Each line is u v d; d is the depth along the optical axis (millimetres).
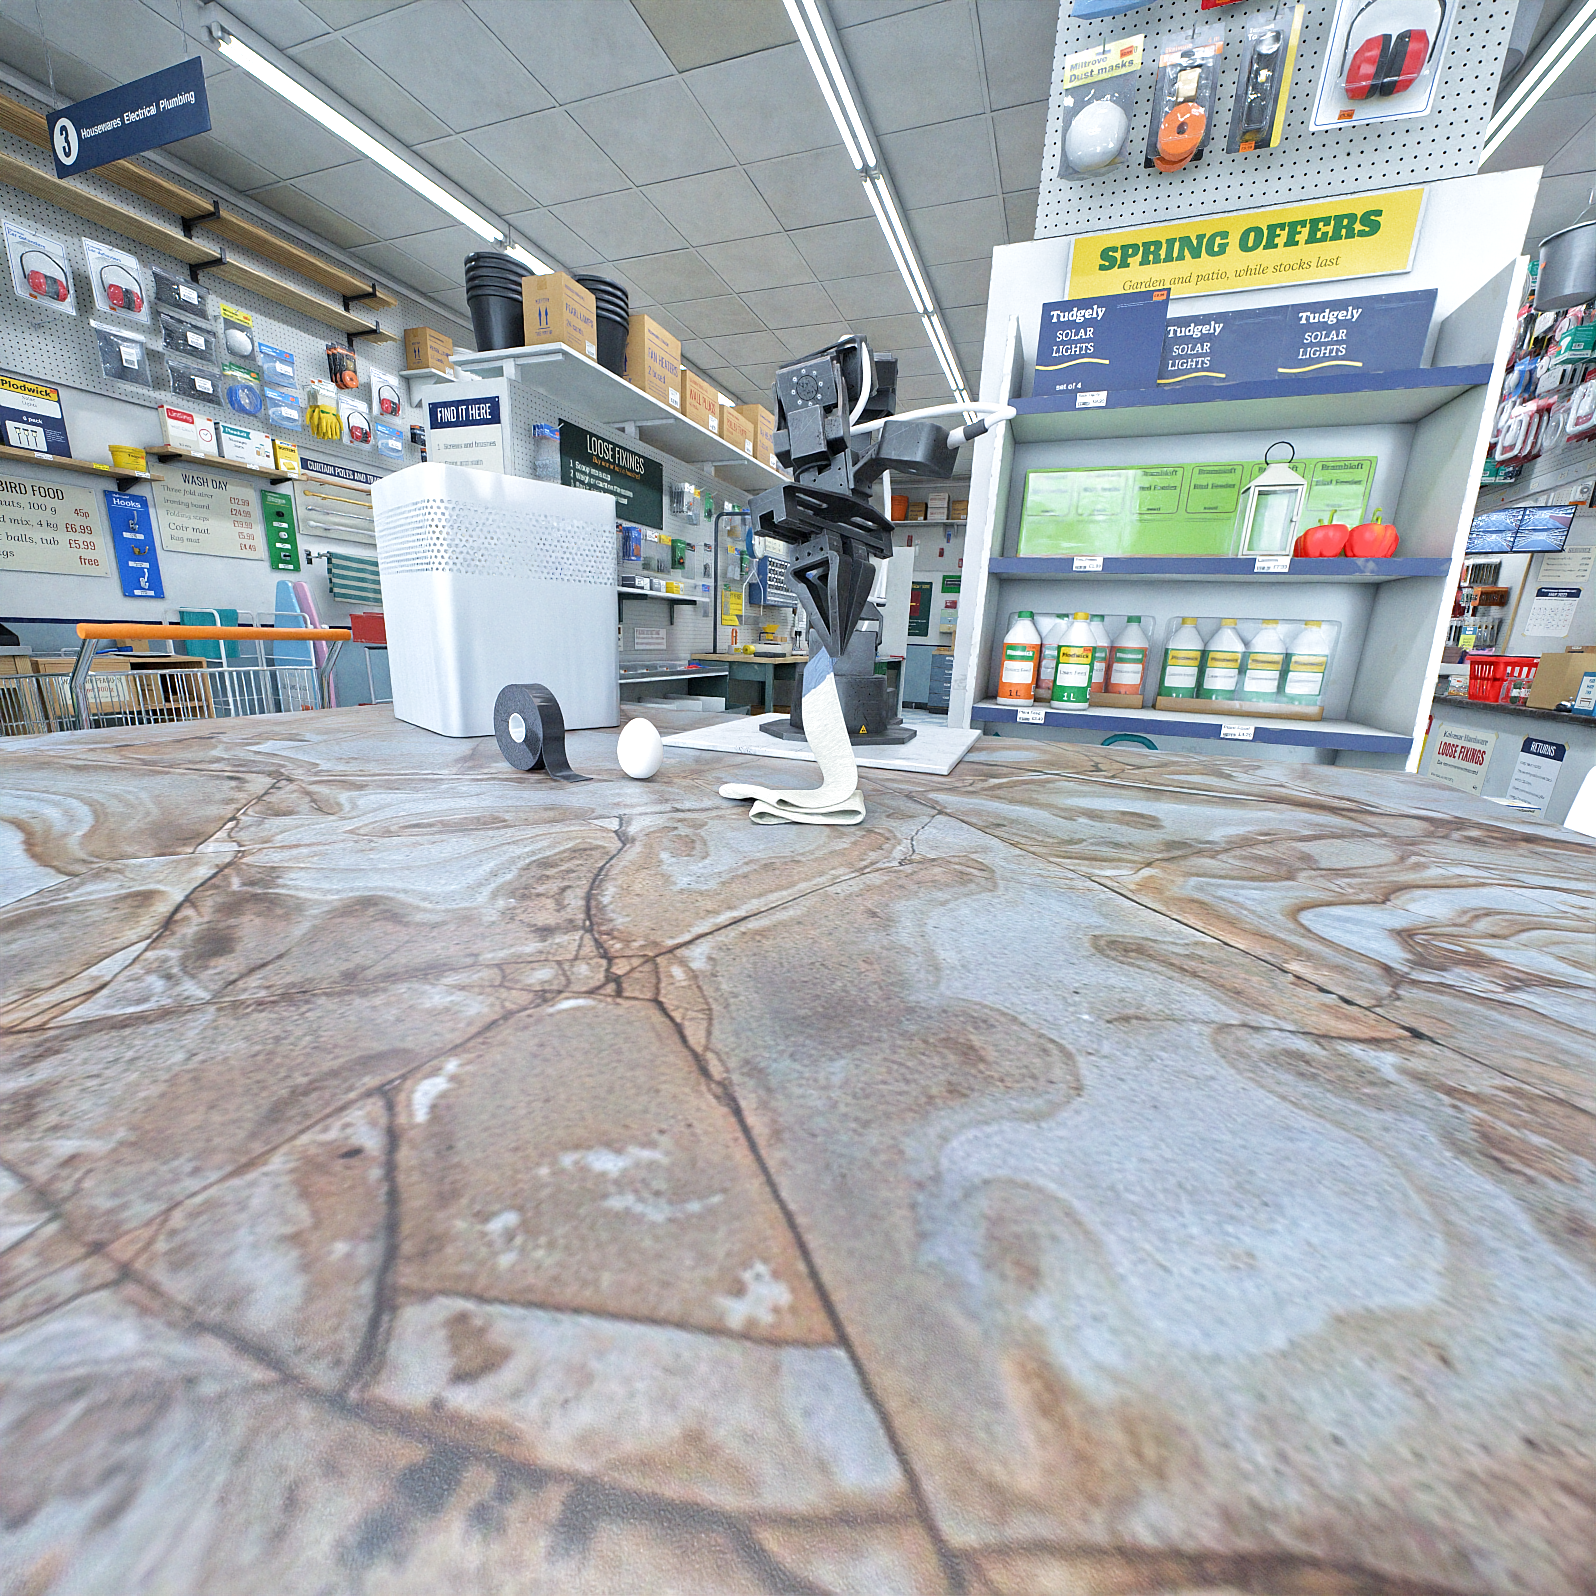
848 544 555
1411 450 1579
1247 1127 212
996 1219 174
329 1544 108
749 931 336
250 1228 163
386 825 483
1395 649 1526
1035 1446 125
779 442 531
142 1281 149
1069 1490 119
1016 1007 276
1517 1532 116
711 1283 154
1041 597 1930
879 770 758
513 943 313
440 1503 114
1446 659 4279
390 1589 103
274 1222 165
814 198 3636
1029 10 2506
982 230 3852
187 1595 102
